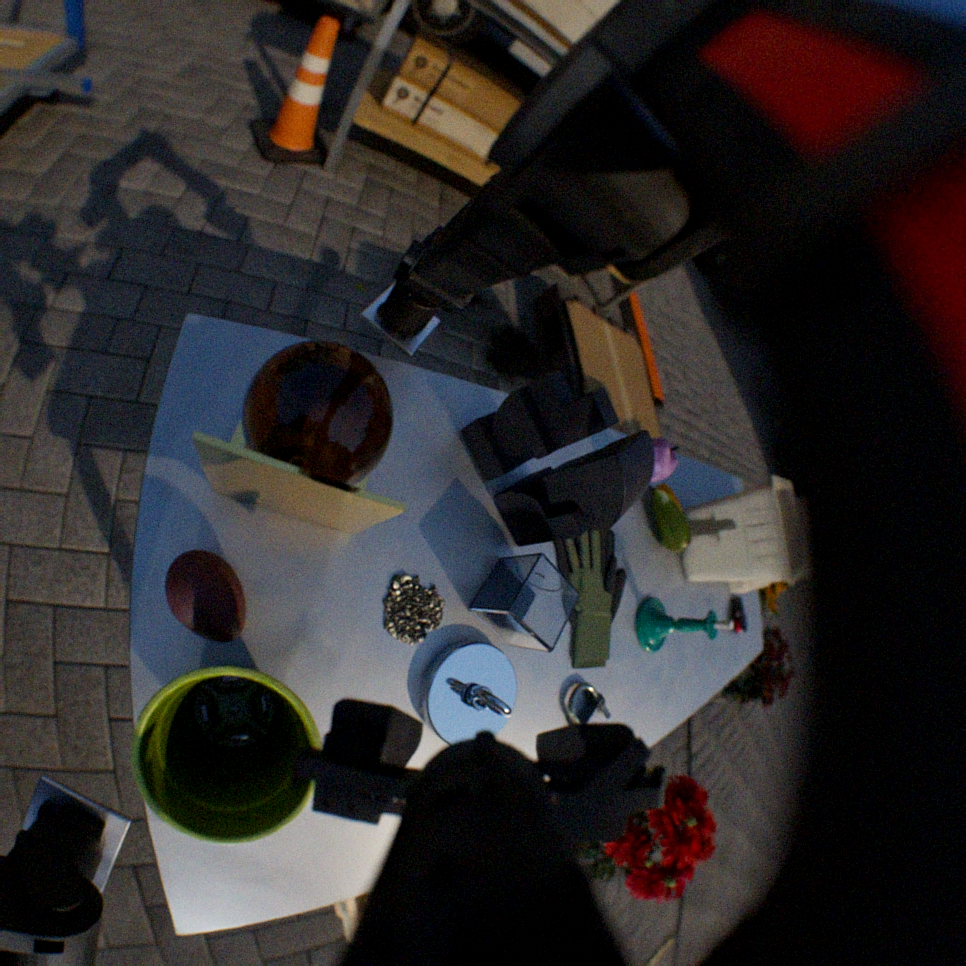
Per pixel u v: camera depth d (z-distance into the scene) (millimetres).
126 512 556
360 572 346
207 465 210
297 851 233
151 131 638
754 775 2037
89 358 538
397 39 1530
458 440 454
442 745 347
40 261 460
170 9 639
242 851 207
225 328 308
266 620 283
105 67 509
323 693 295
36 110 389
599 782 104
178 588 207
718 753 1710
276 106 929
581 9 558
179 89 690
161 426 259
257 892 198
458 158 1118
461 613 401
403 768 140
